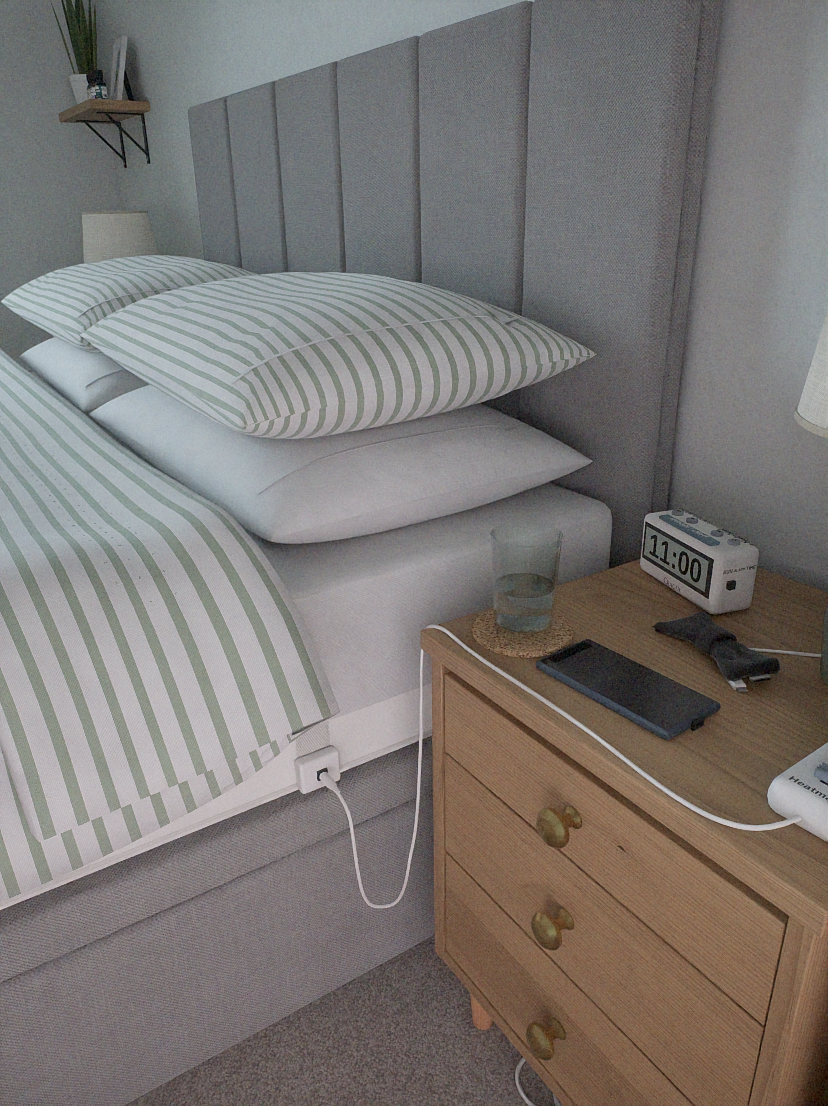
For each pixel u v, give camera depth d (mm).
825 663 712
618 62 922
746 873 537
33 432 1168
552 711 692
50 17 2599
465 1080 966
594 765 644
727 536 854
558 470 1031
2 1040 799
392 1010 1053
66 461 1025
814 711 685
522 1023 861
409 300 973
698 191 930
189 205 2338
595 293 1029
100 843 672
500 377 934
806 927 506
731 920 572
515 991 858
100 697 637
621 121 937
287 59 1692
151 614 679
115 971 847
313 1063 989
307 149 1545
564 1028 793
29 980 795
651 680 718
